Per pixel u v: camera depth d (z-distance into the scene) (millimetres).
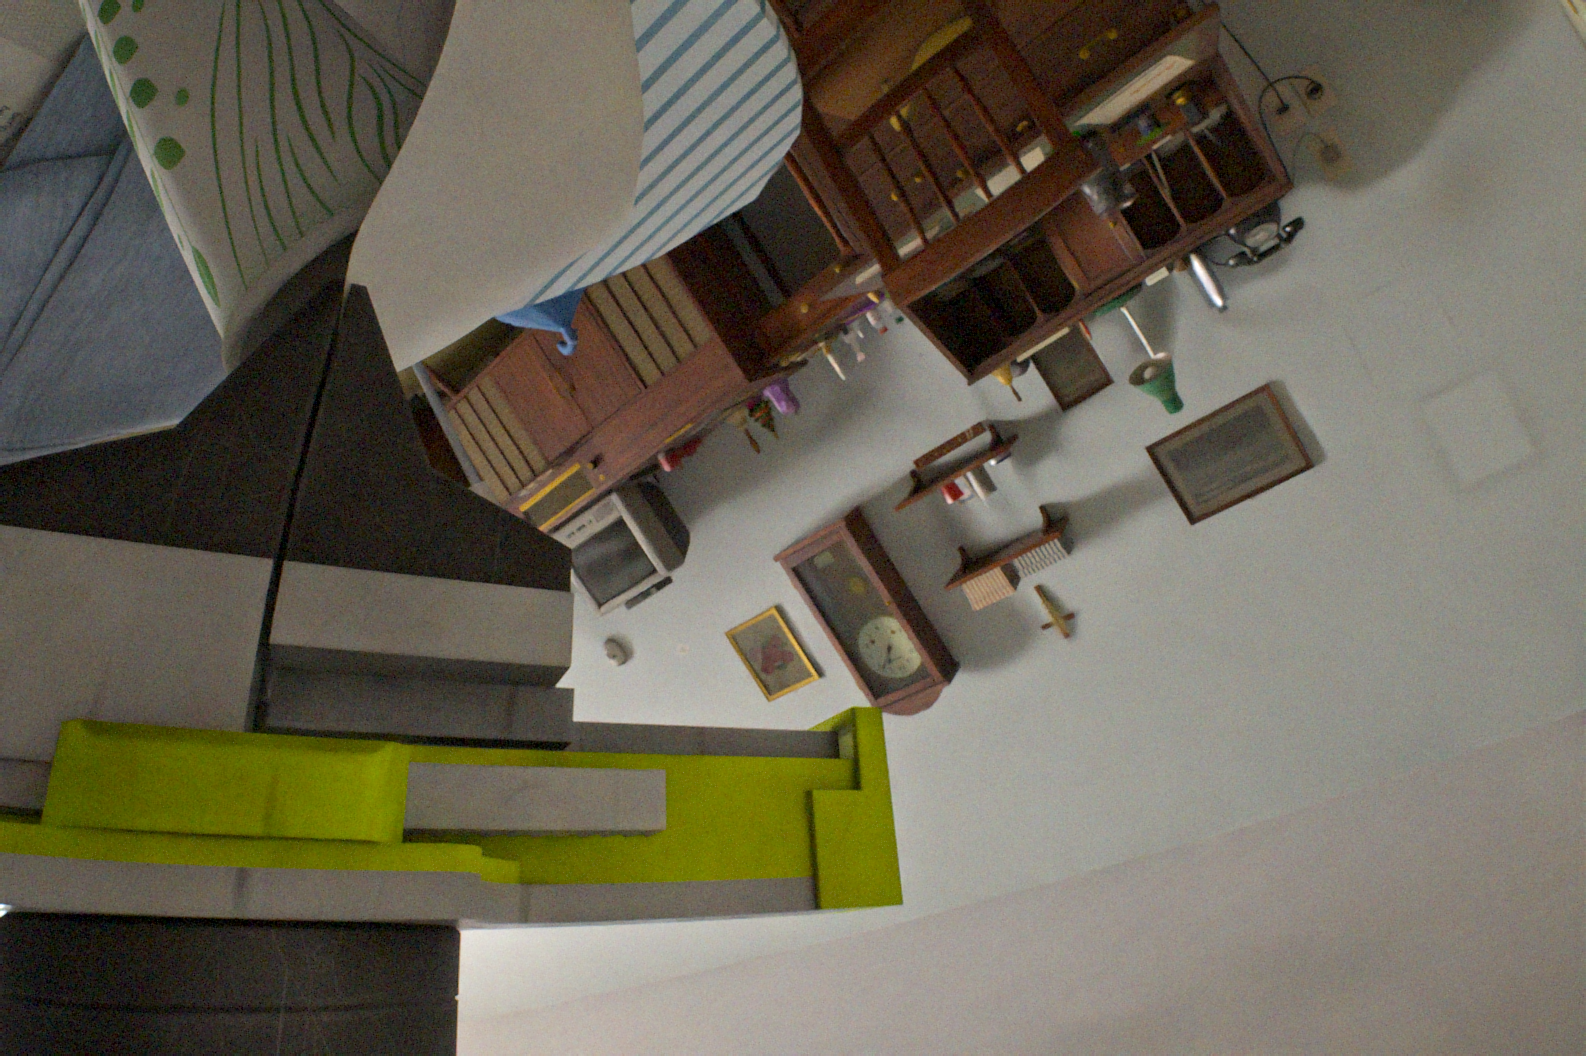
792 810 137
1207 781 2779
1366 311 2194
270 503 112
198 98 154
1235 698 2659
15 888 73
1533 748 2250
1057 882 3114
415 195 148
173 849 82
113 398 317
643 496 3239
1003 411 2673
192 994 78
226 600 102
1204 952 2363
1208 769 2765
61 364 280
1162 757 2816
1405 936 1980
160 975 78
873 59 1632
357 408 129
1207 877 2653
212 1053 77
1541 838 1963
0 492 97
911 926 3407
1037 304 2352
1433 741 2449
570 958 4477
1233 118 2096
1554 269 1977
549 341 2731
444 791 107
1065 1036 2378
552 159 181
